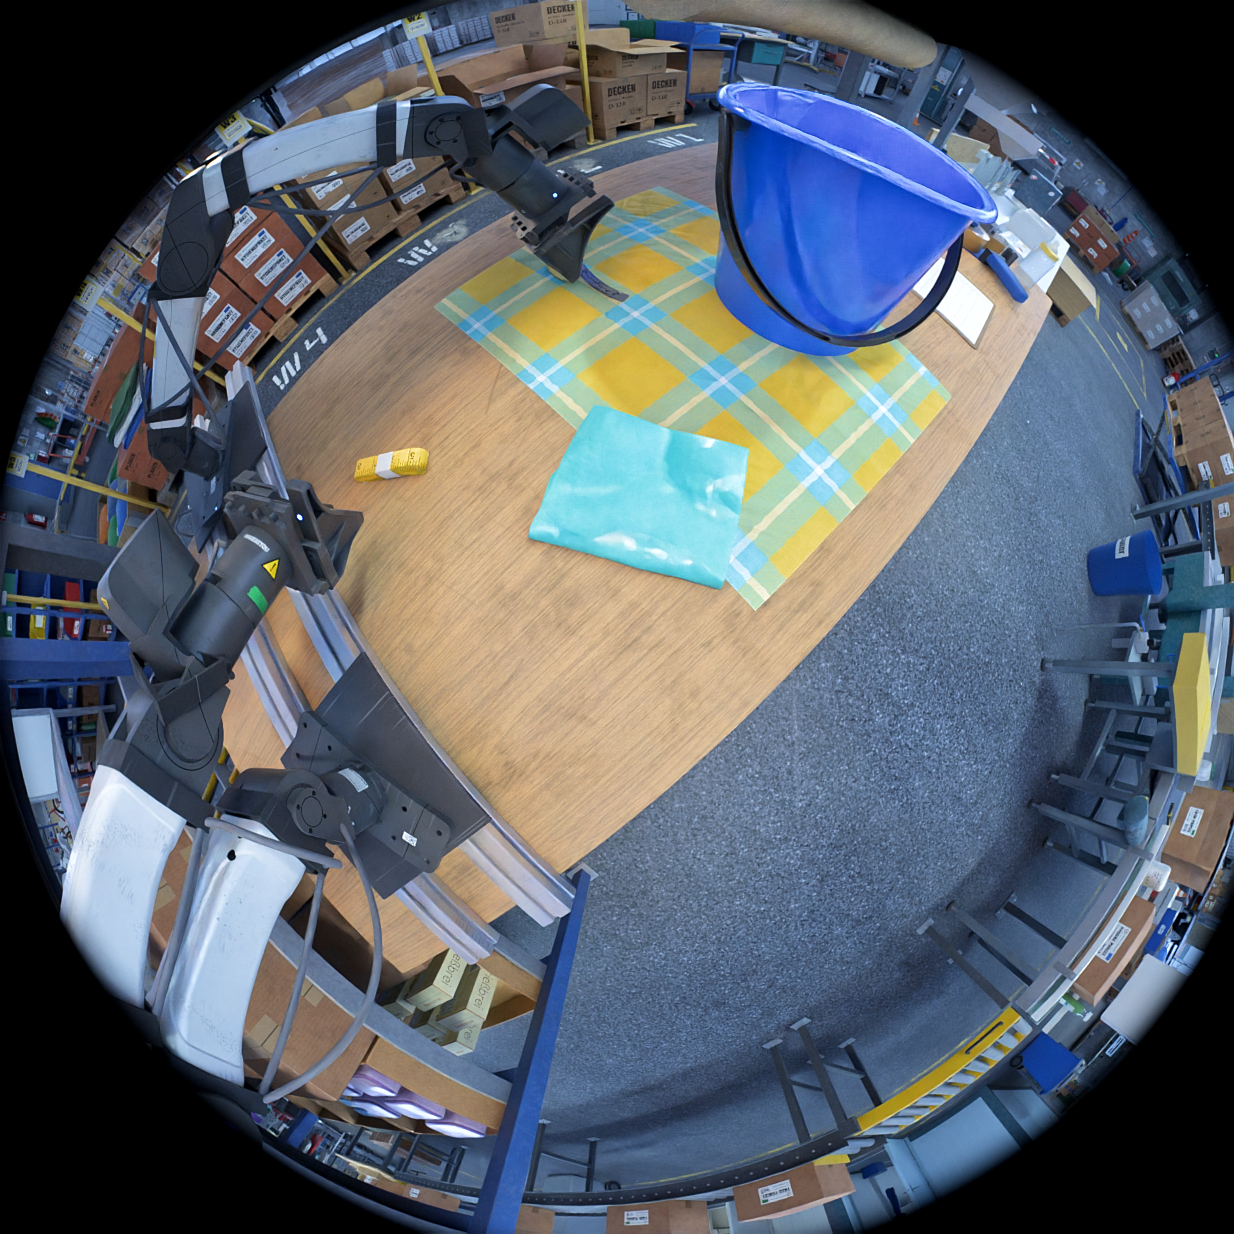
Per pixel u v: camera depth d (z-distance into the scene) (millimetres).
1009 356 391
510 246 394
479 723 362
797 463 375
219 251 99
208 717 134
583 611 368
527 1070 381
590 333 383
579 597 369
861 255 213
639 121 1324
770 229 233
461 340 384
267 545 199
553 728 362
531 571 370
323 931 490
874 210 160
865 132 158
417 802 304
